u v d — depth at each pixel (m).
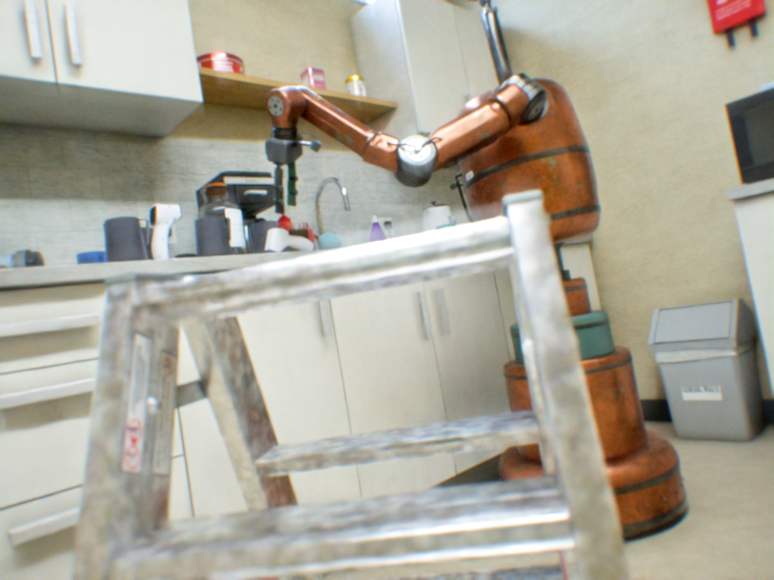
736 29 2.258
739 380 2.108
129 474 0.501
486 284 2.165
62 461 1.151
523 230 0.481
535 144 1.597
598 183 2.720
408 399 1.805
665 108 2.474
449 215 2.492
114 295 0.553
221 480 1.362
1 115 1.632
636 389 1.651
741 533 1.428
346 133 1.437
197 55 2.155
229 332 0.735
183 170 2.034
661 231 2.527
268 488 0.765
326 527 0.451
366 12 2.629
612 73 2.630
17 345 1.132
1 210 1.643
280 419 1.493
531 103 1.505
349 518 0.463
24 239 1.670
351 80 2.490
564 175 1.599
